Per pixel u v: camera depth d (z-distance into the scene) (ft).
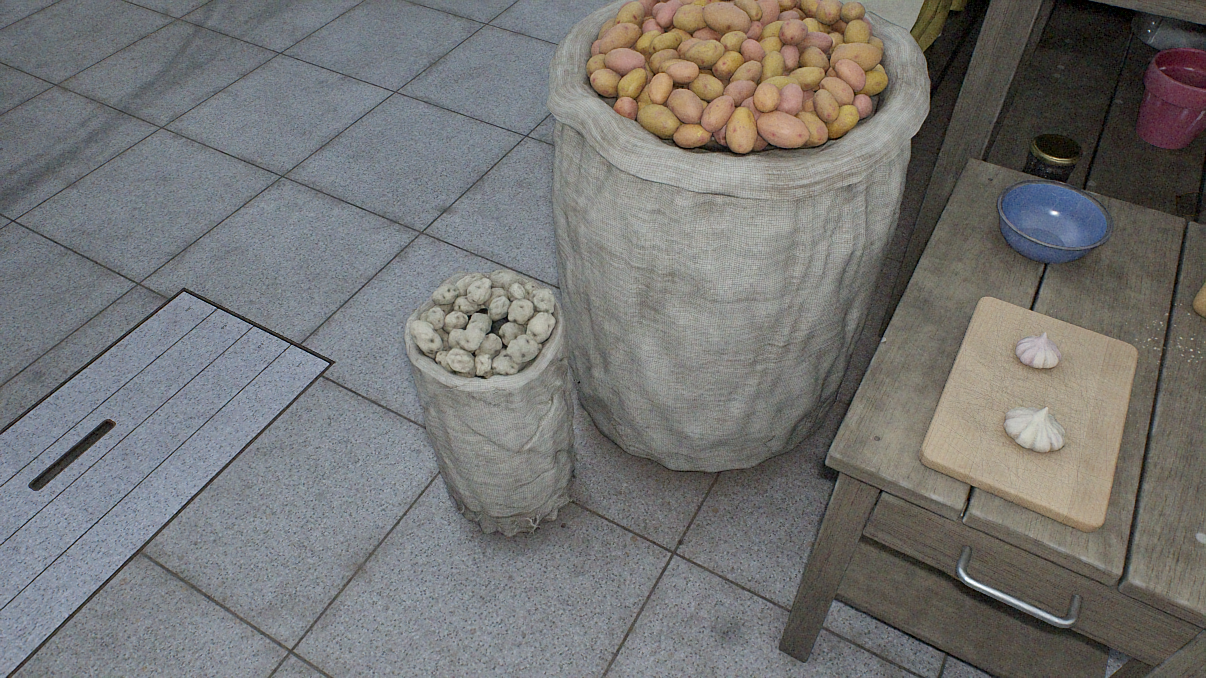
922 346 2.890
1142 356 2.848
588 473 4.491
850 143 3.026
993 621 3.450
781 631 3.902
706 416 3.926
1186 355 2.849
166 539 4.257
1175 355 2.850
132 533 4.285
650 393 3.858
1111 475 2.475
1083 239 3.176
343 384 4.920
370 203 6.037
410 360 3.393
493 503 3.872
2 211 6.024
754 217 3.082
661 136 3.146
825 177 2.977
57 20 7.911
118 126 6.724
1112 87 5.151
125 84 7.143
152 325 5.259
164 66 7.333
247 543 4.236
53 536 4.279
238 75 7.219
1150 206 4.391
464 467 3.704
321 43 7.567
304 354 5.084
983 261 3.171
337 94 7.001
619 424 4.246
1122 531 2.410
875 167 3.043
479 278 3.548
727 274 3.239
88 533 4.288
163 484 4.479
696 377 3.688
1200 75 4.689
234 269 5.589
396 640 3.894
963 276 3.118
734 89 3.095
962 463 2.509
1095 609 2.529
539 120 6.713
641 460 4.542
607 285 3.506
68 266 5.627
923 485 2.520
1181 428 2.648
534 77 7.144
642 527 4.271
